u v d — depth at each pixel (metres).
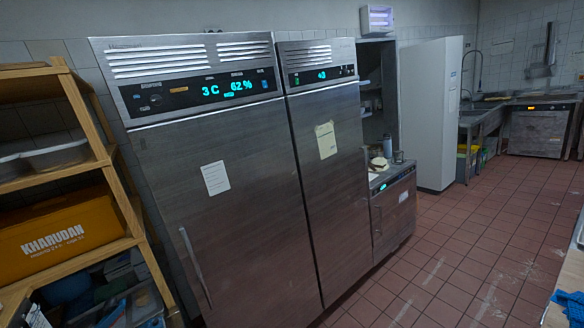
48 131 1.238
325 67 1.353
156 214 1.610
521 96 3.618
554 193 2.744
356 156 1.645
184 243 0.989
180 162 0.974
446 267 2.052
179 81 0.924
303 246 1.481
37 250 0.821
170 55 0.894
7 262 0.783
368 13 2.351
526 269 1.894
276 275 1.388
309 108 1.328
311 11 2.082
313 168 1.422
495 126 3.521
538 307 1.610
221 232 1.134
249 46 1.069
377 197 1.887
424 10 3.122
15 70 0.679
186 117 0.990
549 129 3.399
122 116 0.838
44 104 1.213
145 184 1.542
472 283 1.865
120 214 1.032
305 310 1.594
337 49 1.384
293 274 1.470
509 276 1.864
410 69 2.901
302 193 1.433
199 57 0.952
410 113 3.083
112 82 0.807
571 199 2.591
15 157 0.785
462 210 2.759
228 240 1.164
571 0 3.284
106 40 0.780
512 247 2.125
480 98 4.102
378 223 1.961
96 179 1.388
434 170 3.071
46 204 0.906
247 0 1.737
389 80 3.069
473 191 3.091
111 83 0.806
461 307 1.705
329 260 1.658
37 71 0.705
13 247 0.785
